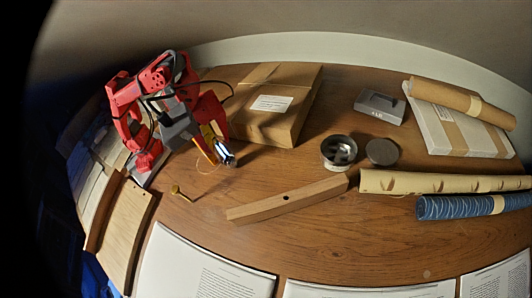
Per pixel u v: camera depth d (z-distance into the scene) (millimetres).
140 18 210
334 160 330
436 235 221
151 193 269
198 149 354
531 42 126
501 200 198
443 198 228
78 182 217
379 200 275
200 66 715
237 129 340
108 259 117
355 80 529
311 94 415
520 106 493
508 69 342
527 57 189
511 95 482
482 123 362
